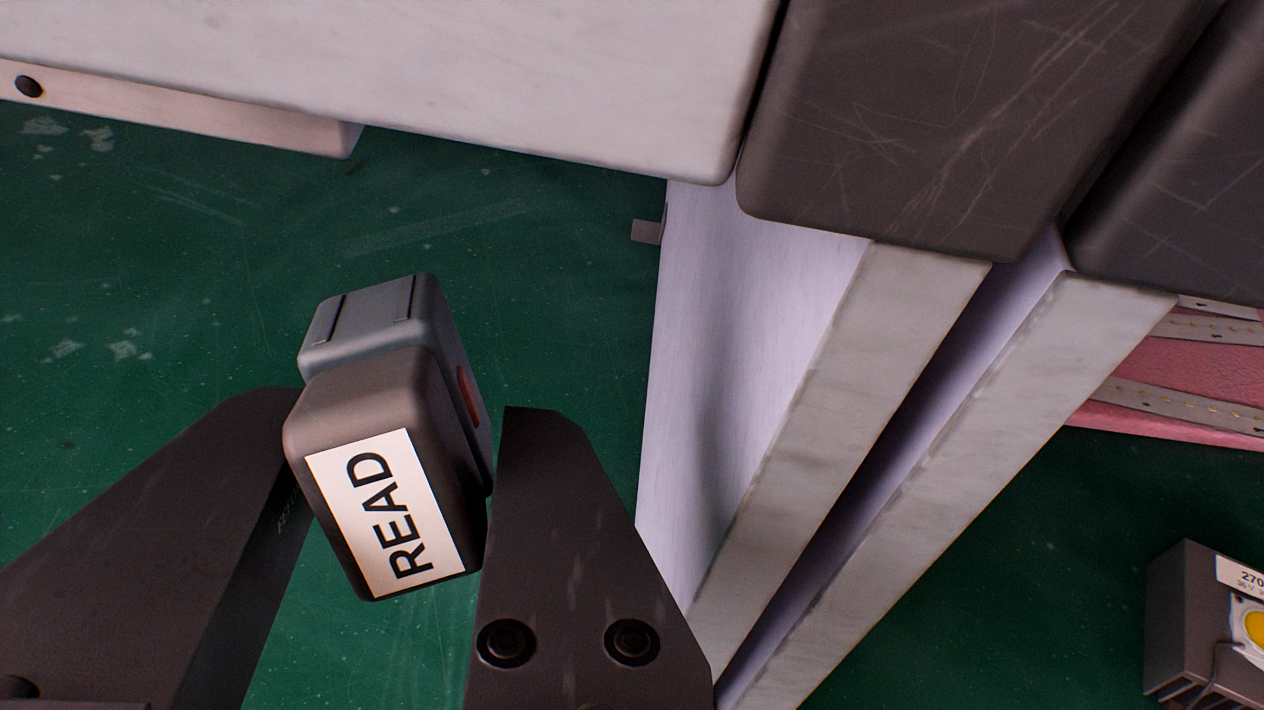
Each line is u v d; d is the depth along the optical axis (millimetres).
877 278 120
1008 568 401
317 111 107
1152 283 112
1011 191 102
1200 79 93
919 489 160
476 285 460
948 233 108
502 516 142
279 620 334
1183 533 430
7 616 114
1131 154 103
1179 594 376
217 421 152
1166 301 119
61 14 99
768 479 161
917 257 116
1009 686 364
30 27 101
